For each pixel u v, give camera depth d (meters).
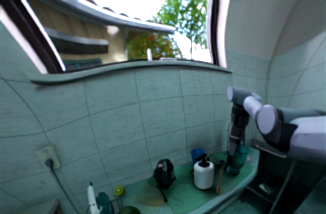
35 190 0.486
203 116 0.816
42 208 0.450
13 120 0.388
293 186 1.118
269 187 1.110
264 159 1.378
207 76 0.730
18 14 0.379
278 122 0.208
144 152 0.718
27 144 0.423
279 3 0.801
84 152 0.569
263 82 1.054
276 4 0.791
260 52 0.891
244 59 0.828
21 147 0.418
